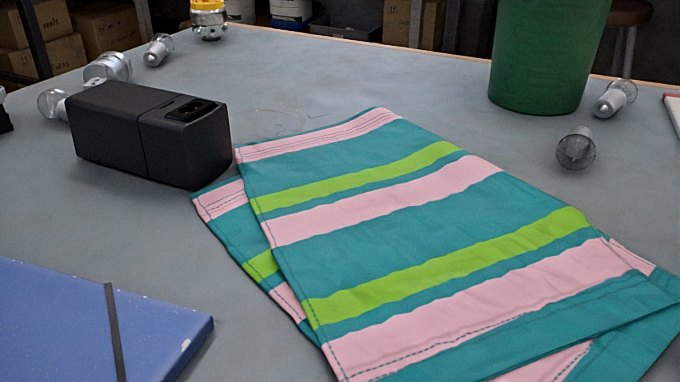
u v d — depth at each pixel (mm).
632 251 266
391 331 213
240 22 2428
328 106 421
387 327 215
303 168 324
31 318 213
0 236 273
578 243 261
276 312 228
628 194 312
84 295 225
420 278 241
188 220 286
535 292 233
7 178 322
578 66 387
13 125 385
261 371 202
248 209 291
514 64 396
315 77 477
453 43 1729
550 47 377
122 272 250
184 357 201
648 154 355
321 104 424
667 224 286
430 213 284
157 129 294
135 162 316
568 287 236
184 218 287
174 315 215
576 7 361
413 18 1809
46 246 266
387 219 279
